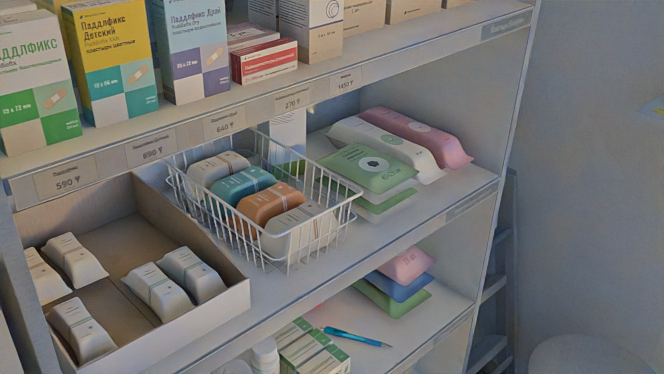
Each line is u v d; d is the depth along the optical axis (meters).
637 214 1.429
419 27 0.808
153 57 0.582
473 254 1.190
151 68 0.548
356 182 0.934
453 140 1.069
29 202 0.479
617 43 1.324
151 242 0.880
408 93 1.165
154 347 0.685
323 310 1.204
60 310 0.702
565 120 1.479
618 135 1.395
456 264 1.235
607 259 1.530
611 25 1.320
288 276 0.831
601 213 1.497
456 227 1.198
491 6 0.904
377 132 1.080
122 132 0.531
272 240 0.829
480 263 1.185
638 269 1.477
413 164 1.005
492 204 1.111
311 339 1.059
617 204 1.457
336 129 1.118
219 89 0.605
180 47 0.555
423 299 1.212
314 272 0.839
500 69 0.998
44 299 0.746
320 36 0.674
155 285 0.742
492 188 1.064
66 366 0.650
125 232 0.899
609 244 1.511
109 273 0.820
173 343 0.704
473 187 1.039
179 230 0.852
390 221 0.948
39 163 0.482
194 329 0.720
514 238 1.620
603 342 1.502
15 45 0.457
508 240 1.636
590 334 1.649
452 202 0.998
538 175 1.590
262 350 0.965
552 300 1.702
